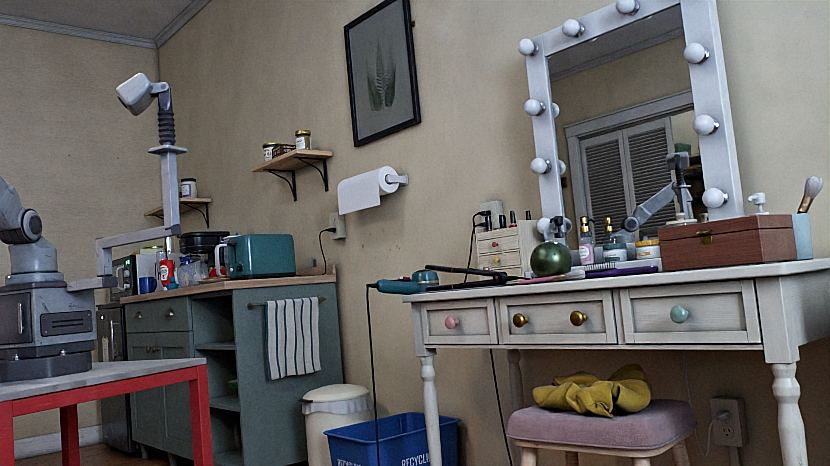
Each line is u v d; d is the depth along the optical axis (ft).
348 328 9.699
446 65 8.099
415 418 8.476
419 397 8.542
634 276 4.494
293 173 10.769
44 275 5.082
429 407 6.188
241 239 8.987
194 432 5.438
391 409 8.972
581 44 6.332
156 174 14.883
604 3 6.437
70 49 14.000
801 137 5.135
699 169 5.483
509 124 7.360
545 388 5.427
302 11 10.549
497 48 7.477
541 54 6.657
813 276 4.255
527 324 5.296
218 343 9.574
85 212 13.808
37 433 12.739
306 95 10.483
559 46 6.492
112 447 12.863
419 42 8.465
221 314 10.021
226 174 12.638
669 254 4.441
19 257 5.069
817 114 5.047
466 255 7.882
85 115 14.040
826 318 4.318
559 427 4.982
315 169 10.311
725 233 4.133
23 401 4.129
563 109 6.498
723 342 4.100
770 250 4.007
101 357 12.798
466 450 7.918
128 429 11.731
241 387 8.624
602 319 4.779
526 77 7.172
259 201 11.672
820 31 5.021
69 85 13.902
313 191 10.361
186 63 14.008
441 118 8.176
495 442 7.569
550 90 6.612
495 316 5.536
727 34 5.553
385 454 7.141
